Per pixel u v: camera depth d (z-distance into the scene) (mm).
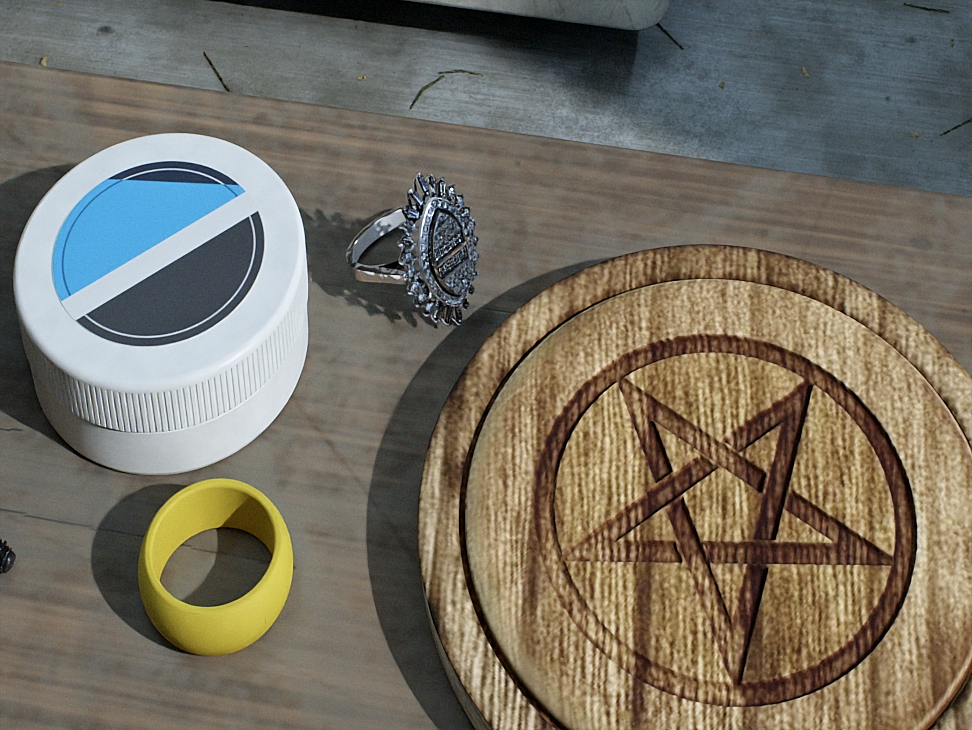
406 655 306
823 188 367
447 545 309
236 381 321
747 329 334
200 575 316
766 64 1773
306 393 338
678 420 323
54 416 330
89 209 338
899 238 359
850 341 332
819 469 316
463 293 343
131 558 318
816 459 317
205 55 1787
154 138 349
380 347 345
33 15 1825
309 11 1824
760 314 336
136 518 323
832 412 323
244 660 306
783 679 293
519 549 307
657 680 293
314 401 337
